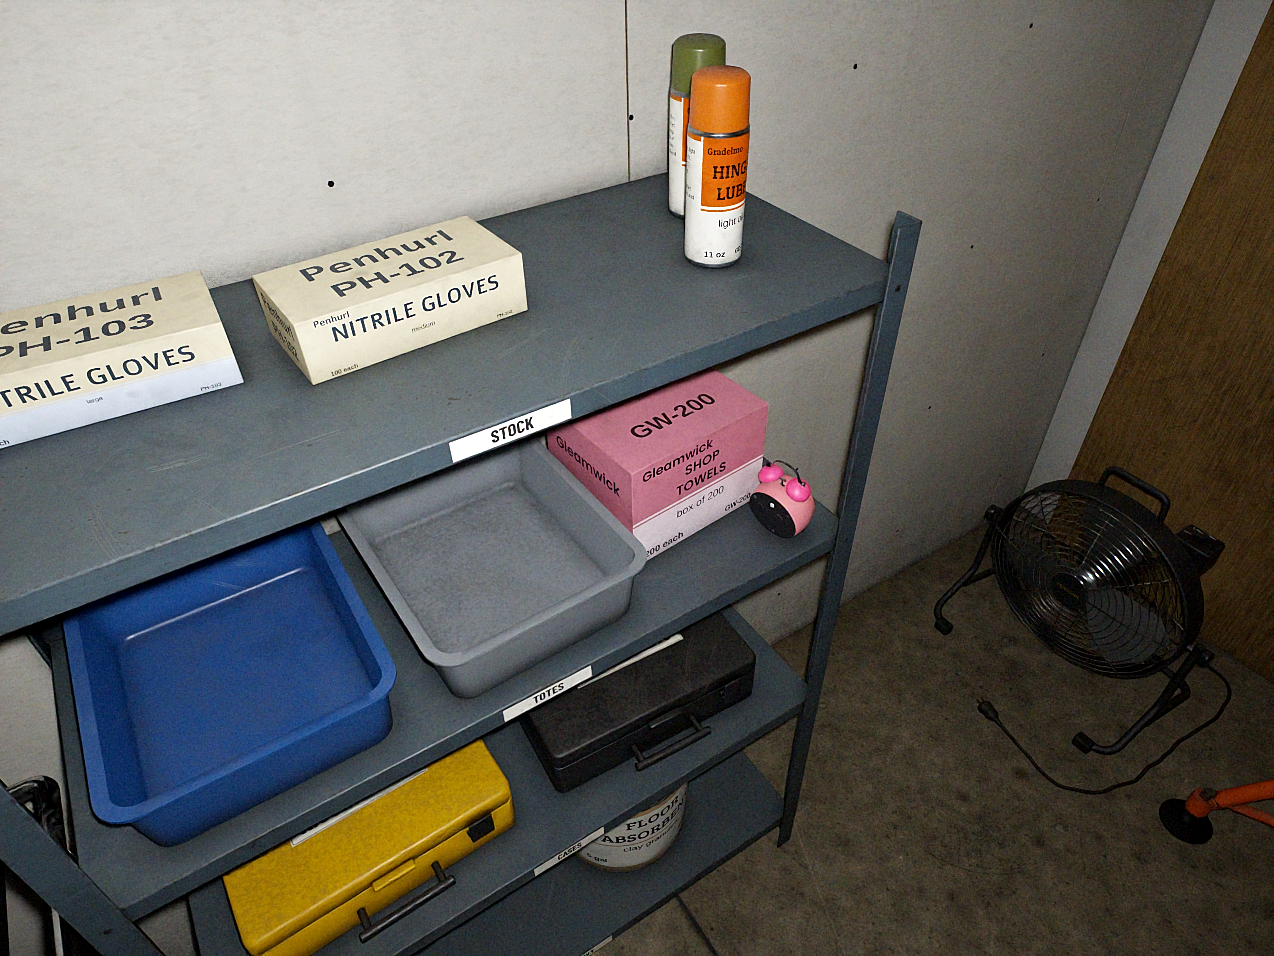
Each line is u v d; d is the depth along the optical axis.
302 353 0.772
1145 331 2.023
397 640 1.068
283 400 0.777
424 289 0.812
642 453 1.077
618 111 1.113
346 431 0.739
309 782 0.921
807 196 1.387
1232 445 1.950
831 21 1.223
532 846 1.272
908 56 1.341
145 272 0.911
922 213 1.572
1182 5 1.660
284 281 0.816
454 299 0.838
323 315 0.765
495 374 0.805
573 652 1.049
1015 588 2.195
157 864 0.857
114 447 0.726
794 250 0.998
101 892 0.791
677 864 1.649
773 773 1.923
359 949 1.167
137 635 1.075
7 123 0.783
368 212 1.005
